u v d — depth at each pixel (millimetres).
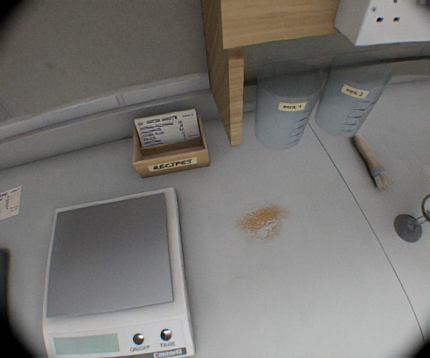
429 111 556
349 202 432
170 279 332
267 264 379
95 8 329
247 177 472
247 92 522
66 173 499
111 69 421
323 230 405
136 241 365
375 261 370
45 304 322
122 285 329
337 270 367
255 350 313
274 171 477
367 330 315
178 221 410
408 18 202
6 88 382
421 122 535
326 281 359
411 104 571
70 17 327
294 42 468
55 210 413
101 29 357
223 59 299
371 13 193
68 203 458
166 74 461
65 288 327
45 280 344
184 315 314
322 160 486
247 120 560
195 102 509
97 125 491
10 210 452
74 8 319
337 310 334
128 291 324
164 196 408
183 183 472
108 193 467
